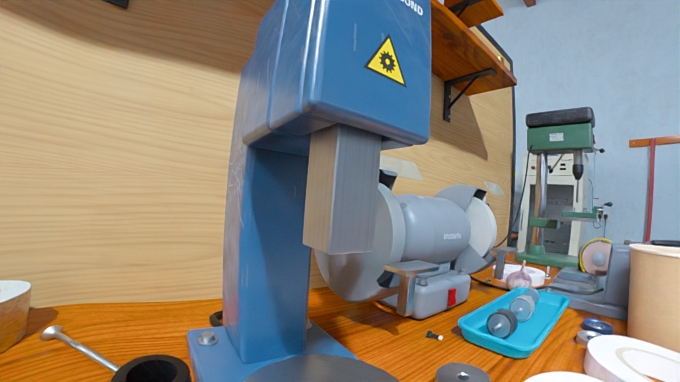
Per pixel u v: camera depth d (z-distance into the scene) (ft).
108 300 0.932
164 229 1.100
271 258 0.628
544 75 7.003
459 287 1.363
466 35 1.591
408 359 0.861
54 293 0.808
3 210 0.730
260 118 0.458
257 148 0.596
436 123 2.291
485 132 2.898
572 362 0.739
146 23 0.964
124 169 0.980
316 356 0.612
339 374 0.544
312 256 1.590
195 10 1.094
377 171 0.433
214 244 1.246
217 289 1.256
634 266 0.868
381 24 0.364
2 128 0.723
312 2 0.333
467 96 2.632
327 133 0.408
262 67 0.488
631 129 5.084
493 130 3.038
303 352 0.686
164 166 1.090
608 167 5.546
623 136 5.231
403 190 2.053
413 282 0.959
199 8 1.105
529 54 7.360
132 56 0.950
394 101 0.384
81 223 0.869
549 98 6.921
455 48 1.775
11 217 0.739
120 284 0.970
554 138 2.586
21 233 0.753
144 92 1.005
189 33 1.095
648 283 0.796
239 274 0.594
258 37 0.554
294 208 0.660
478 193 1.773
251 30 1.286
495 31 8.327
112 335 0.705
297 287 0.673
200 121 1.177
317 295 1.461
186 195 1.158
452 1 2.186
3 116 0.724
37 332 0.651
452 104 2.310
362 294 1.048
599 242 1.481
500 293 1.623
